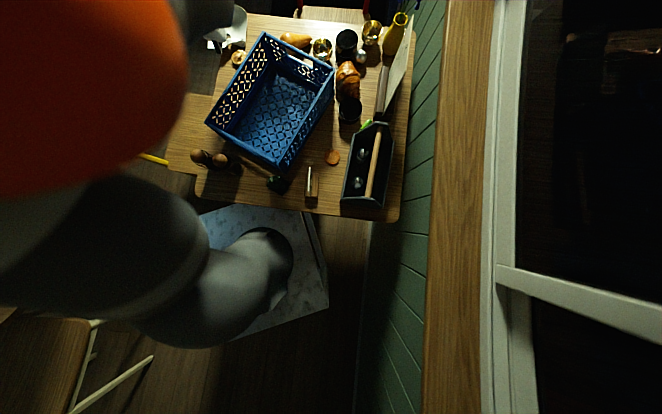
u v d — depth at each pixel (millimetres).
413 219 686
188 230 226
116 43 87
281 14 1621
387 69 692
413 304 617
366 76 740
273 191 701
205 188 709
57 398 926
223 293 358
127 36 91
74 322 958
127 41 91
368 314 1140
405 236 738
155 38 105
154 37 104
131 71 93
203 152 617
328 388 1309
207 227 797
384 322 859
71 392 941
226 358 1346
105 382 1354
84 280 168
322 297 756
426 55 749
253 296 398
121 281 184
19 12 69
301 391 1311
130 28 92
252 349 1347
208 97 1068
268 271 536
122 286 186
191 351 1357
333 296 1371
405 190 792
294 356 1335
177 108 129
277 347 1344
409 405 582
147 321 322
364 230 1415
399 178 694
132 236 183
